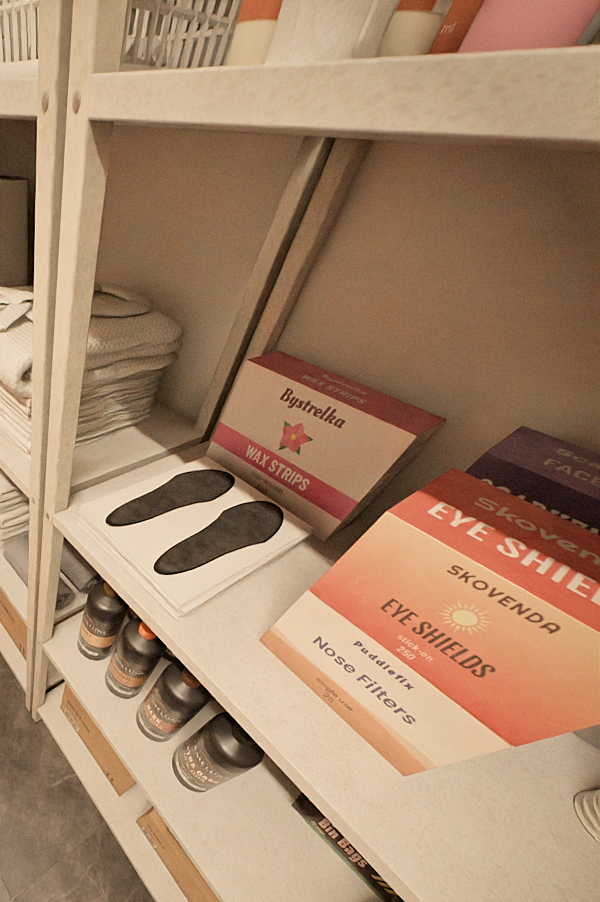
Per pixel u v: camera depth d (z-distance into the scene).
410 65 0.150
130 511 0.532
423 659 0.302
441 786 0.348
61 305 0.373
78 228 0.320
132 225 0.728
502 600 0.250
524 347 0.403
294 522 0.536
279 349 0.599
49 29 0.271
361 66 0.160
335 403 0.475
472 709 0.288
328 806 0.338
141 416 0.746
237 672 0.414
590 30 0.242
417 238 0.436
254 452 0.590
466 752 0.301
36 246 0.370
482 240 0.399
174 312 0.725
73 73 0.268
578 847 0.322
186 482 0.581
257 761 0.547
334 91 0.169
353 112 0.167
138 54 0.381
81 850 1.087
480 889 0.301
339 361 0.541
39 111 0.305
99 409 0.672
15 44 0.377
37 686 1.079
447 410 0.470
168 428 0.747
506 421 0.434
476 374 0.439
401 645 0.312
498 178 0.377
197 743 0.614
